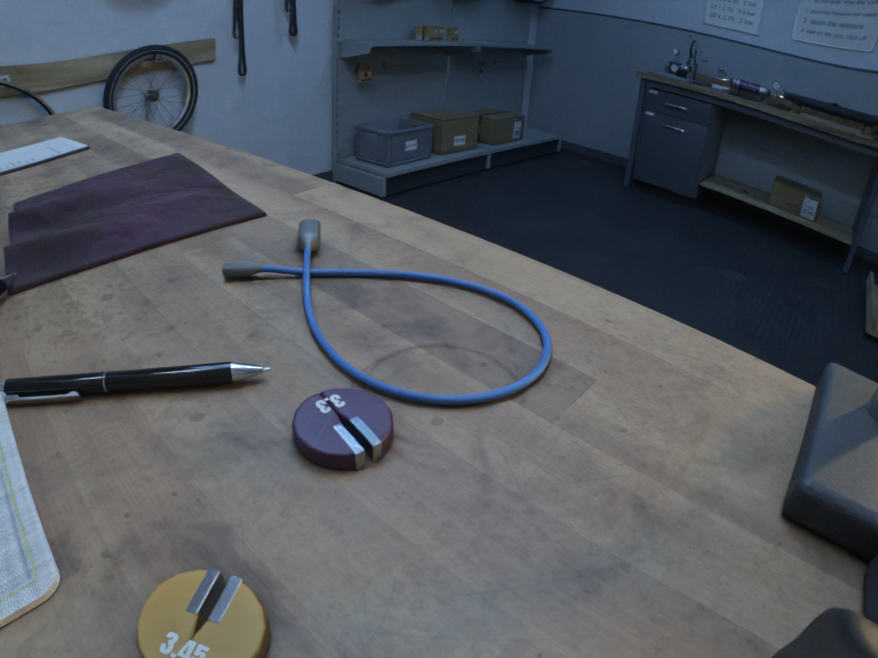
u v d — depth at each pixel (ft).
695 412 0.760
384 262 1.126
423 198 10.296
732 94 9.578
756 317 7.136
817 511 0.526
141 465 0.601
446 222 9.282
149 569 0.476
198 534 0.528
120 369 0.759
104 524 0.513
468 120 11.324
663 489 0.627
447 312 0.968
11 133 2.525
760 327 6.890
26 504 0.499
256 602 0.440
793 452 0.679
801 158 10.359
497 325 0.941
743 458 0.672
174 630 0.397
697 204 11.573
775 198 10.074
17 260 0.988
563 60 13.744
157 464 0.607
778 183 9.898
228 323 0.894
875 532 0.480
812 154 10.125
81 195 1.330
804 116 8.472
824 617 0.275
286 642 0.434
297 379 0.779
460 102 12.684
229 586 0.449
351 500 0.597
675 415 0.753
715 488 0.626
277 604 0.469
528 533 0.570
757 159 11.179
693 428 0.728
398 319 0.938
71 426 0.638
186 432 0.663
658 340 0.929
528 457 0.673
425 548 0.547
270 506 0.577
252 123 8.929
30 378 0.662
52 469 0.566
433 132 11.075
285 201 1.420
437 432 0.705
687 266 8.472
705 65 11.134
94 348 0.798
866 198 9.402
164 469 0.602
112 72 6.295
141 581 0.462
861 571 0.493
